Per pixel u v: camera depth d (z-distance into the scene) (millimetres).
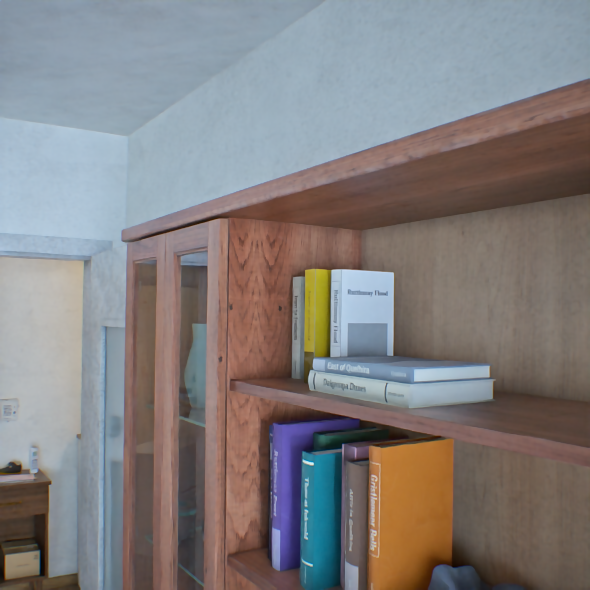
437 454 976
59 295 4333
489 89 1079
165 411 1328
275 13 1553
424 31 1212
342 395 929
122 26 1626
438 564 974
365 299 1096
